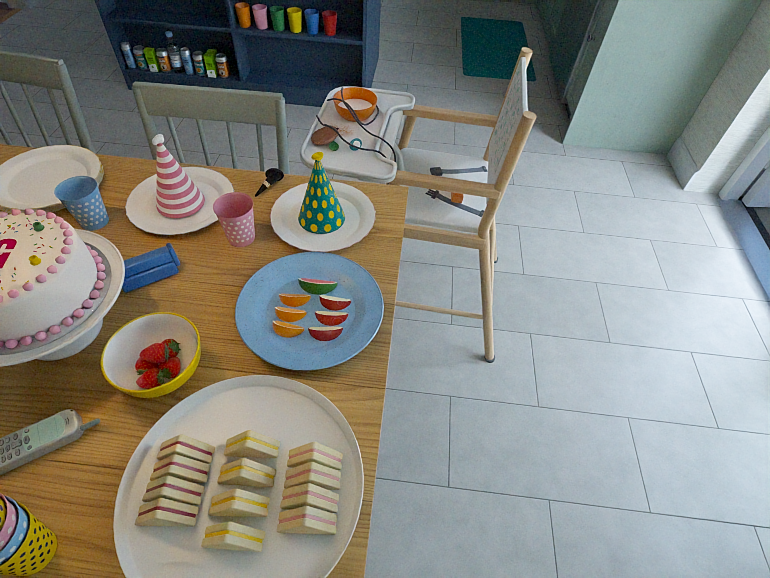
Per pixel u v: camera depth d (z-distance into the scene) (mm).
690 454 1520
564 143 2607
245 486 682
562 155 2547
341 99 1424
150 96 1149
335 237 1016
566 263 2036
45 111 2594
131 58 2649
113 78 2849
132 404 757
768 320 1885
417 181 1249
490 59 3219
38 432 698
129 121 2569
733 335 1830
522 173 2429
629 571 1300
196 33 2616
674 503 1420
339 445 726
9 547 531
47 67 1202
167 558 621
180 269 940
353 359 827
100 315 724
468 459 1477
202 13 2531
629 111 2429
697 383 1687
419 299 1874
